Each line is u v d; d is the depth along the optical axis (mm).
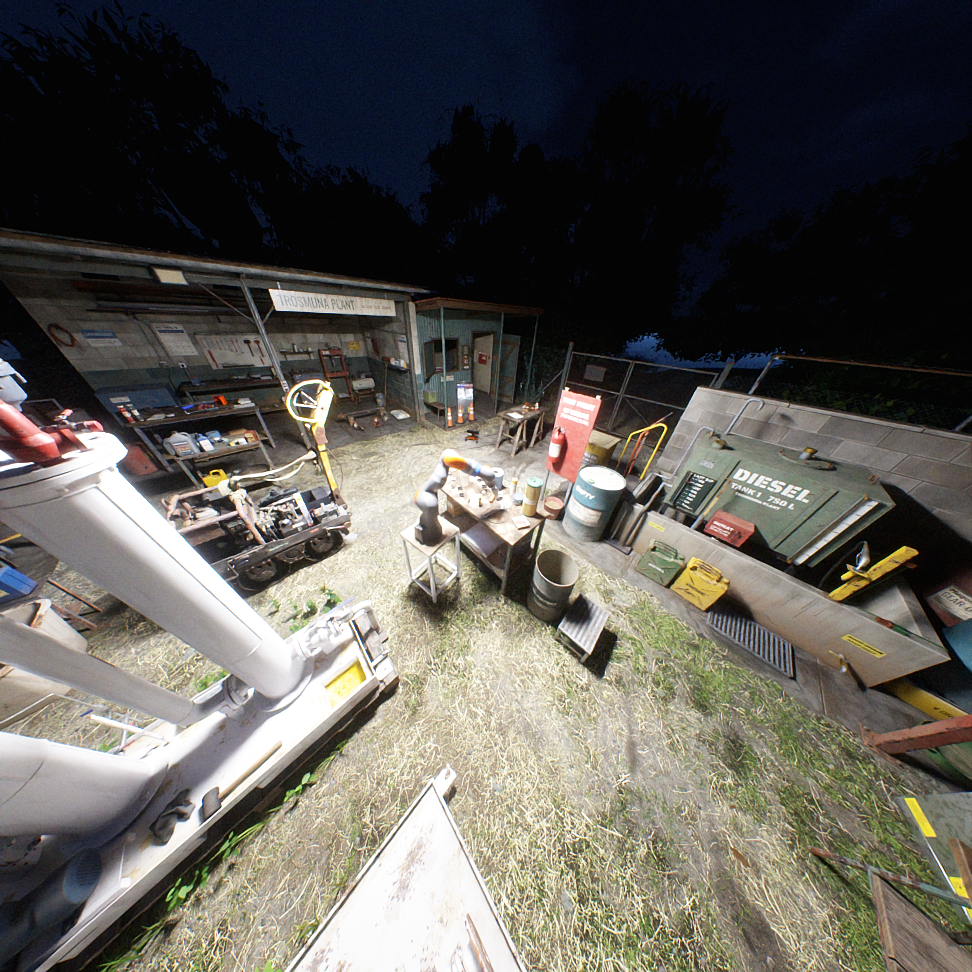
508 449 5378
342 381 7287
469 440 5649
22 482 610
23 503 649
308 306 3930
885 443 2324
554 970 1095
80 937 984
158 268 2807
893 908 1102
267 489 3775
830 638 2108
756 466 2266
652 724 1792
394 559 2849
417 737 1671
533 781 1540
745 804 1512
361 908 1093
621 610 2494
